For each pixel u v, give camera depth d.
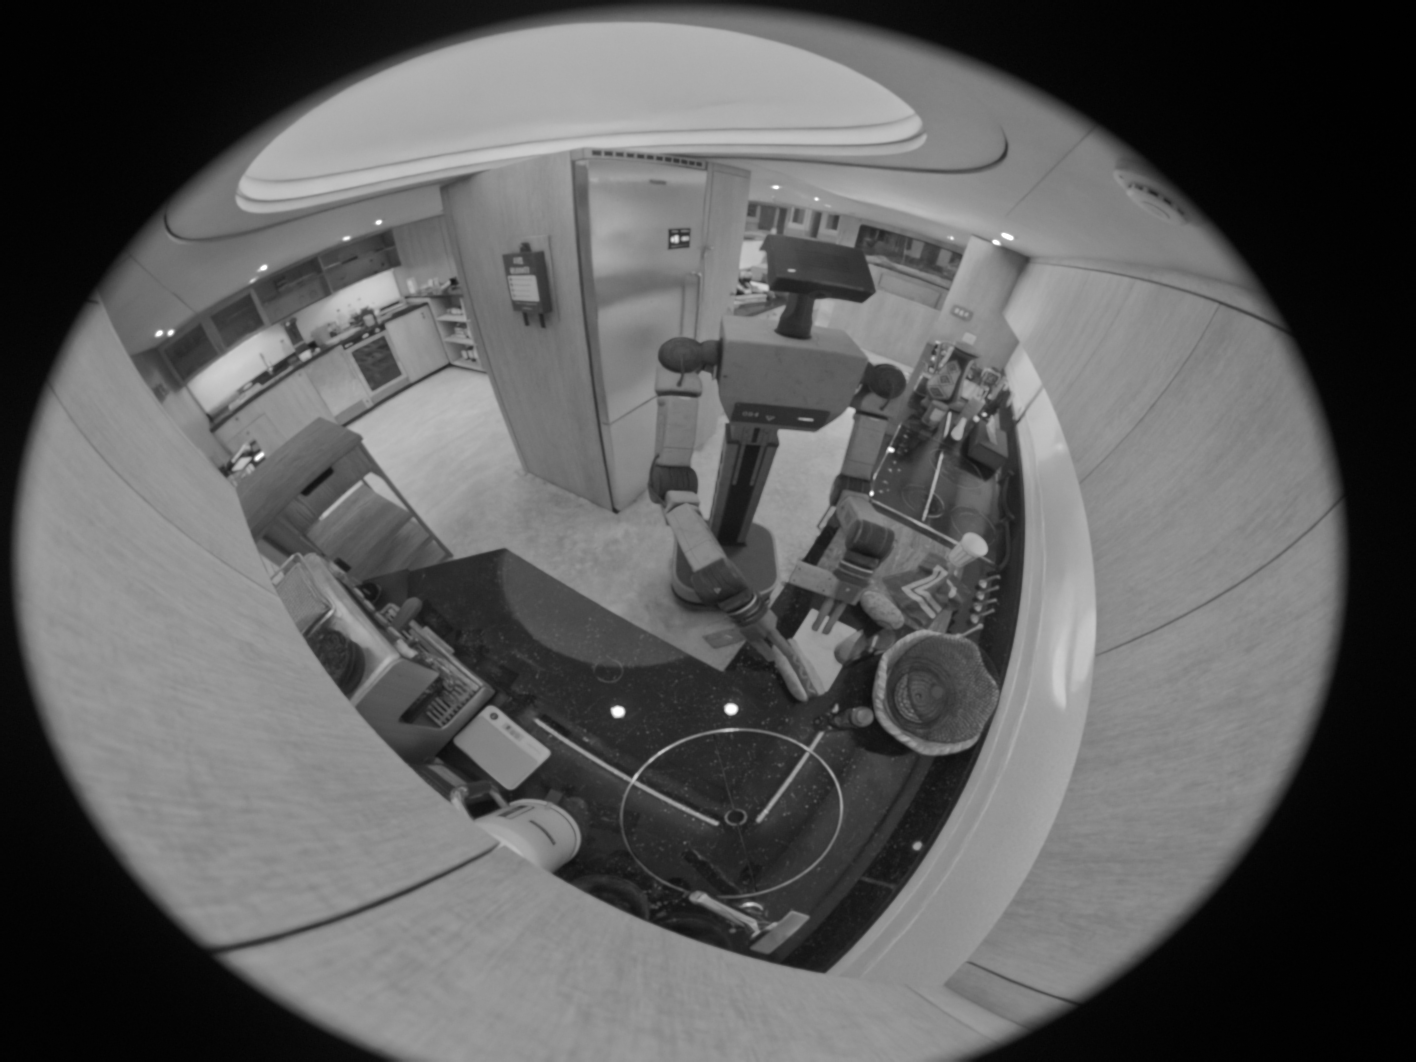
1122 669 0.219
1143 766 0.126
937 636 0.723
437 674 0.500
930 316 2.947
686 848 0.542
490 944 0.076
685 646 1.692
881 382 0.720
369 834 0.107
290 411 2.054
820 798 0.600
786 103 0.249
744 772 0.636
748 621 0.644
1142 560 0.251
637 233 0.858
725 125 0.457
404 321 2.432
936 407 1.248
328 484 1.058
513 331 1.261
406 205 0.837
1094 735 0.207
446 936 0.067
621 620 0.814
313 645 0.373
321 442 1.071
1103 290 0.365
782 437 2.577
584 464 1.850
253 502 0.892
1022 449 1.178
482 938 0.078
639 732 0.678
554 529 2.039
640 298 1.113
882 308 3.188
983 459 1.198
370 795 0.142
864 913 0.406
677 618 1.770
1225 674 0.087
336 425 1.133
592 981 0.074
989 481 1.150
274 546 1.442
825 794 0.605
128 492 0.089
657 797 0.603
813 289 0.522
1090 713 0.231
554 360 1.309
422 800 0.180
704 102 0.288
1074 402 0.523
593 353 1.188
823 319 4.378
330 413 2.420
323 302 1.883
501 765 0.601
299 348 1.954
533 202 0.680
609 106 0.302
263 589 0.258
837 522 0.994
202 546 0.183
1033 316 0.904
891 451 1.191
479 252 0.935
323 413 2.357
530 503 2.145
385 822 0.127
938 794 0.570
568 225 0.738
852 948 0.332
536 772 0.617
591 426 1.558
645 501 2.174
